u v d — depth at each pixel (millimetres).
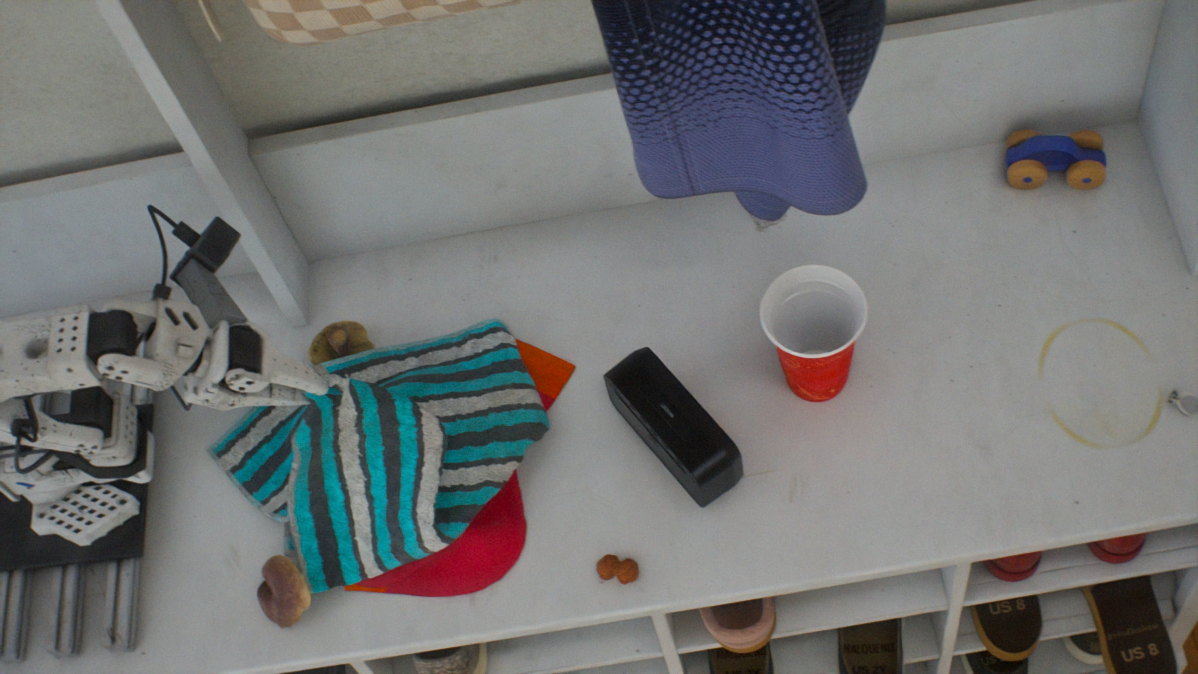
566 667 1378
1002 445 1247
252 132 1287
